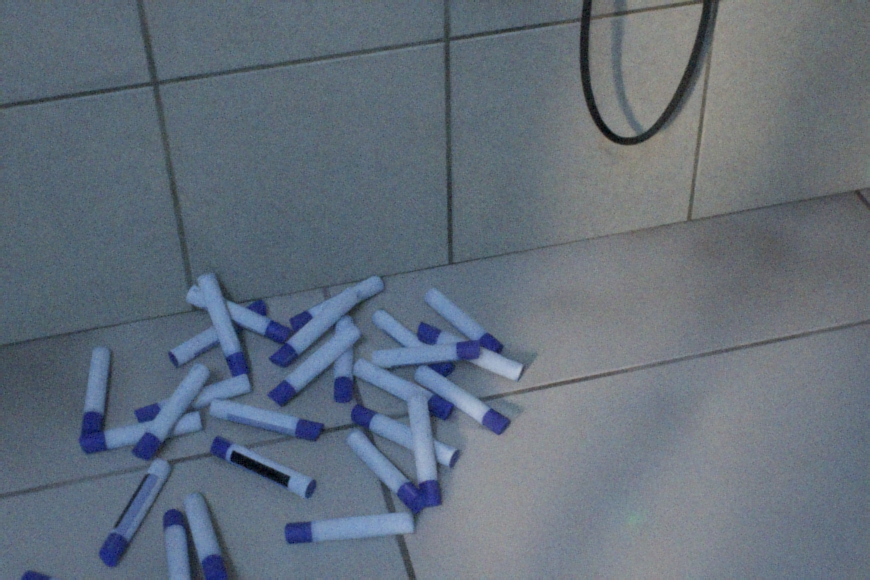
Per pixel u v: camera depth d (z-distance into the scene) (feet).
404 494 2.860
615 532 2.851
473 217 3.431
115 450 3.047
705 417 3.096
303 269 3.395
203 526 2.797
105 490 2.959
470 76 3.163
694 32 3.249
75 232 3.153
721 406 3.122
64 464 3.017
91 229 3.159
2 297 3.214
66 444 3.063
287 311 3.391
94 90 2.942
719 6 3.223
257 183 3.197
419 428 2.966
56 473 2.998
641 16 3.181
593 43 3.194
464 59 3.130
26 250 3.149
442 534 2.854
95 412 3.078
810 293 3.412
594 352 3.263
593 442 3.044
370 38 3.032
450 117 3.227
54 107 2.938
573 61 3.211
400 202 3.342
